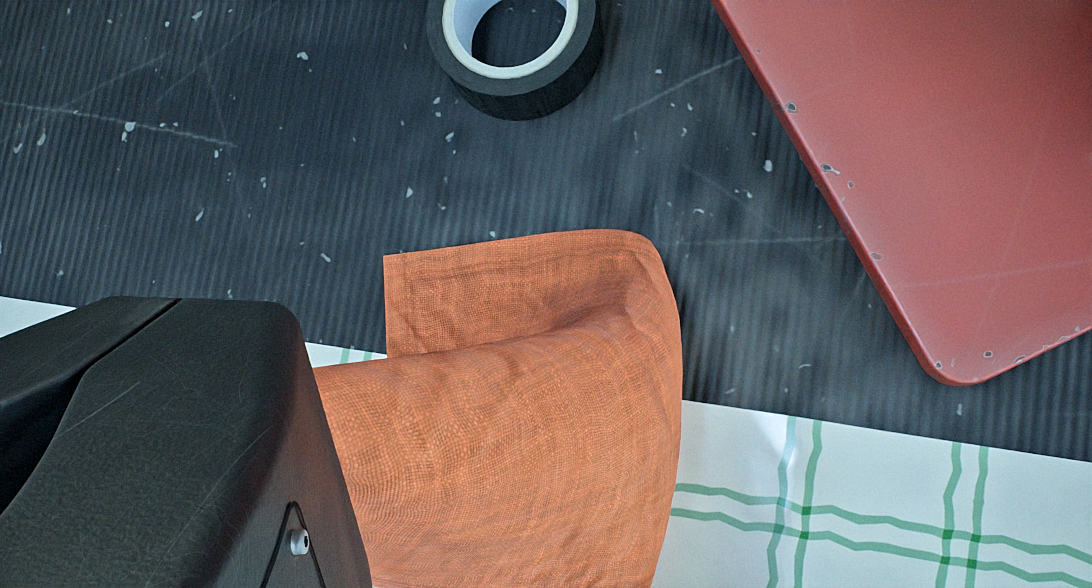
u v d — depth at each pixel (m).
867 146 0.288
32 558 0.089
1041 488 0.274
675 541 0.290
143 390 0.115
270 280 0.329
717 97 0.311
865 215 0.285
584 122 0.318
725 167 0.307
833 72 0.293
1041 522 0.273
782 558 0.283
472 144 0.324
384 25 0.337
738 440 0.291
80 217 0.347
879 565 0.279
